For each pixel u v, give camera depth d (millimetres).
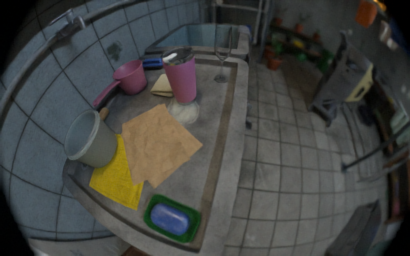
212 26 859
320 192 827
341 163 933
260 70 1798
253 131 1217
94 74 352
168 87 418
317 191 839
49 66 143
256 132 1211
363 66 477
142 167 302
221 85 469
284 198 857
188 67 294
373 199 524
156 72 539
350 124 1230
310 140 1134
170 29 782
